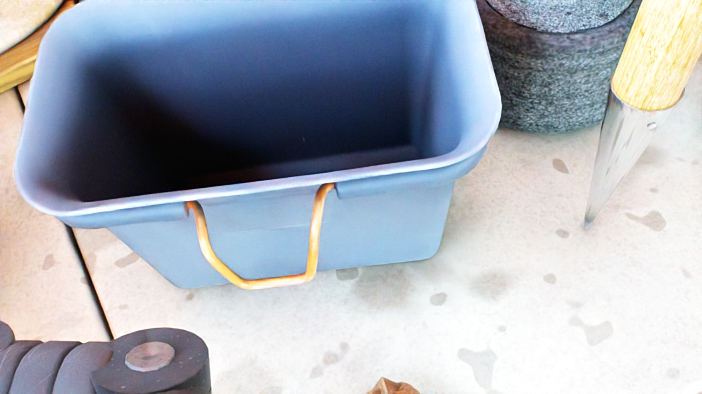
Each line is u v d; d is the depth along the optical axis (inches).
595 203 14.06
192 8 13.10
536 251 15.21
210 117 15.35
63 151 11.90
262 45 13.72
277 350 14.69
